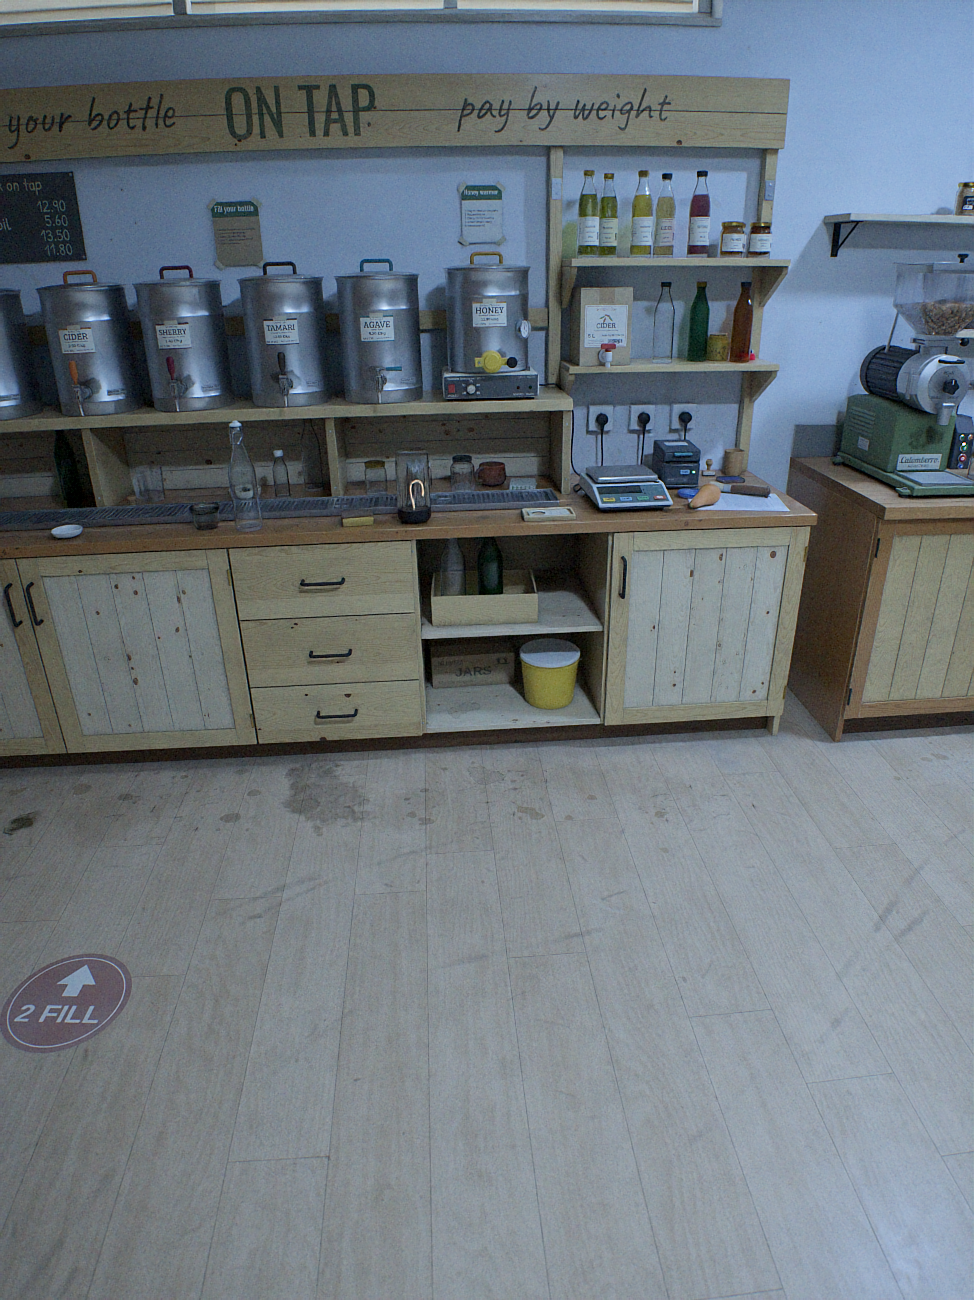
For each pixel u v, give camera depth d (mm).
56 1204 1390
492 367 2435
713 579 2531
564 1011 1782
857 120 2544
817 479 2798
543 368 2806
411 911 2073
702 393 2883
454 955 1937
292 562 2394
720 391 2885
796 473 2960
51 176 2428
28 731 2565
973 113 2554
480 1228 1361
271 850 2299
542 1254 1320
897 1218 1349
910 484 2458
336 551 2391
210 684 2546
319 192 2522
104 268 2559
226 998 1822
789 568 2528
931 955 1894
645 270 2696
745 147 2496
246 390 2757
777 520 2449
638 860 2238
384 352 2457
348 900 2112
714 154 2560
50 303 2331
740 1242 1327
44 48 2289
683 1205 1388
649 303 2741
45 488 2816
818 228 2677
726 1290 1259
